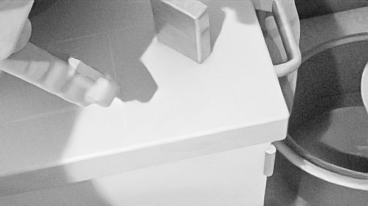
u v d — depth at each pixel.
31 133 0.452
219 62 0.467
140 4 0.495
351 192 1.151
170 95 0.458
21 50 0.309
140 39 0.481
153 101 0.456
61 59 0.352
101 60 0.475
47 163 0.441
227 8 0.488
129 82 0.465
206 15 0.425
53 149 0.445
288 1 0.637
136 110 0.454
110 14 0.493
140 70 0.469
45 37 0.488
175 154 0.462
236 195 0.613
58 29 0.490
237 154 0.529
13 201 0.526
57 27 0.491
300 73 1.188
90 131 0.449
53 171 0.448
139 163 0.464
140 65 0.471
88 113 0.456
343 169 1.049
